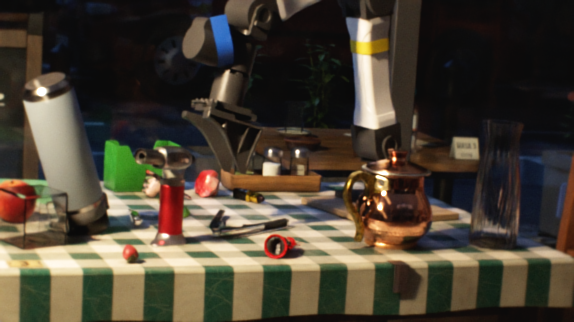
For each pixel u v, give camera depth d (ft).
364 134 8.000
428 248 7.204
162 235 6.850
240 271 6.486
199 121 7.379
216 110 7.101
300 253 6.880
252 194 8.141
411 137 9.930
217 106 7.169
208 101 7.172
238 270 6.483
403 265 6.766
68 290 6.188
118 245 6.767
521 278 7.056
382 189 7.059
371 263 6.763
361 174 7.008
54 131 6.696
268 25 7.254
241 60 7.253
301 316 6.860
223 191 8.470
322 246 7.080
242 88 7.269
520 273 7.049
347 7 7.844
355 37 7.844
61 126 6.696
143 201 7.961
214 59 7.167
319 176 8.640
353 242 7.230
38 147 6.789
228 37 7.148
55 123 6.682
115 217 7.445
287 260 6.704
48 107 6.648
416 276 6.825
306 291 6.622
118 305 6.289
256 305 6.531
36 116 6.681
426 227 7.115
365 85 7.879
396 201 7.036
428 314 7.124
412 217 7.035
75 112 6.743
